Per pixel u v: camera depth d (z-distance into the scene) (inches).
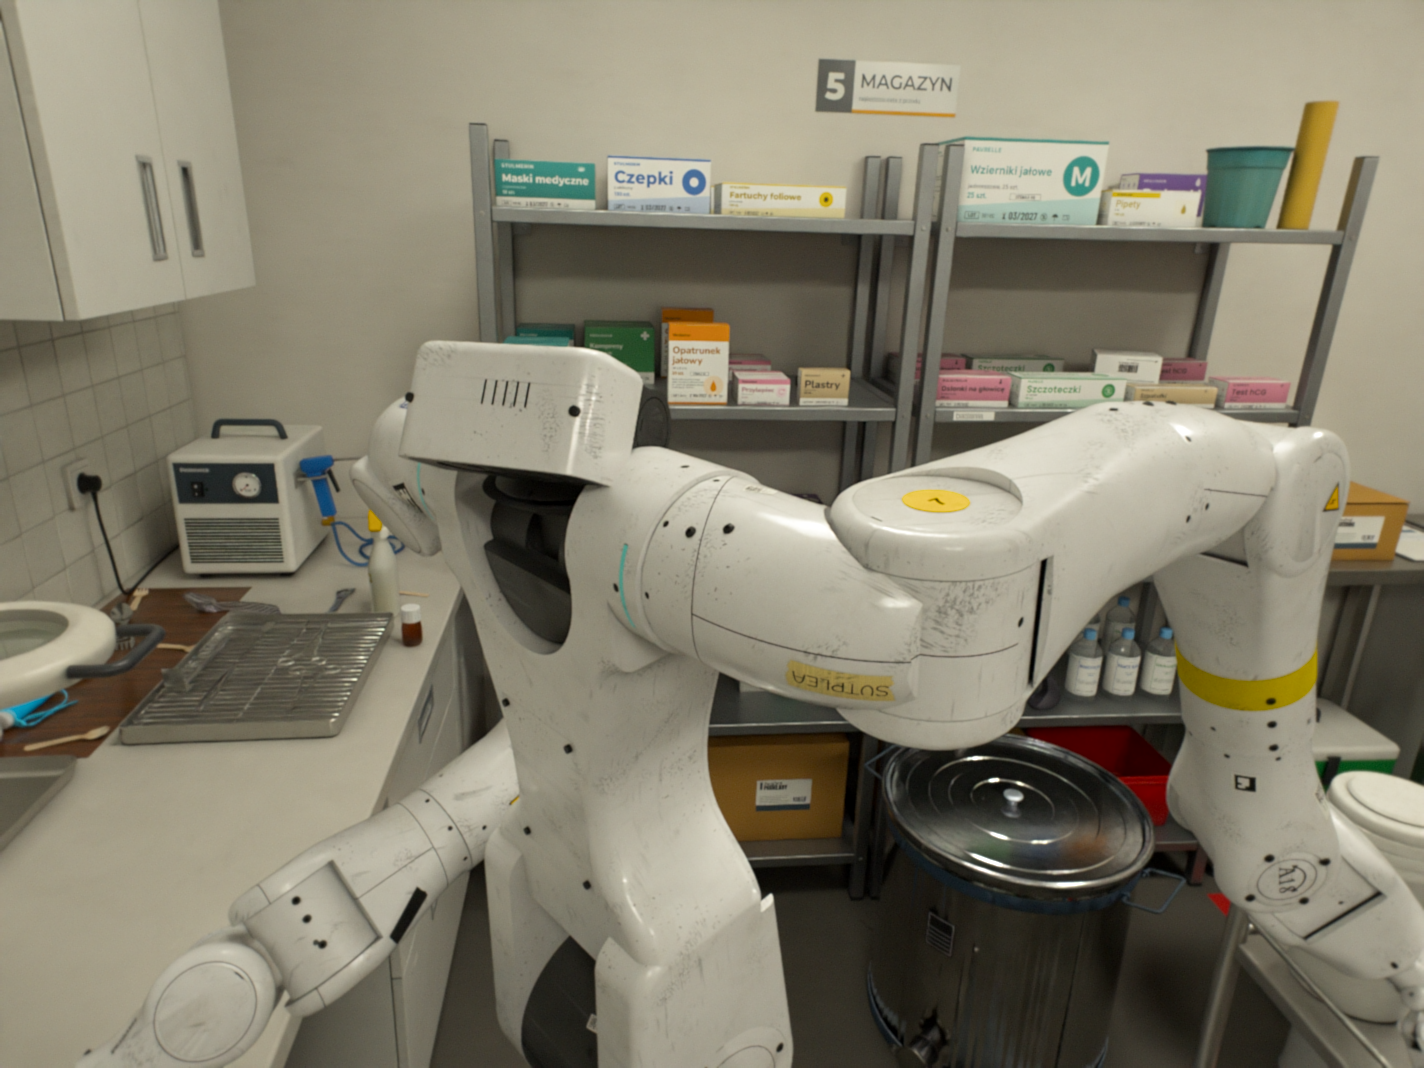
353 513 93.53
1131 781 96.27
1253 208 77.48
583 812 23.07
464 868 29.26
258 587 75.73
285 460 74.83
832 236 89.97
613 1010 23.86
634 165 70.99
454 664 81.47
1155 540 17.53
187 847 45.28
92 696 58.53
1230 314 96.95
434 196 85.00
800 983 84.03
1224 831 26.16
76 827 46.55
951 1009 72.01
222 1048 24.47
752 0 82.77
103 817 47.33
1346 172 93.57
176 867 43.93
